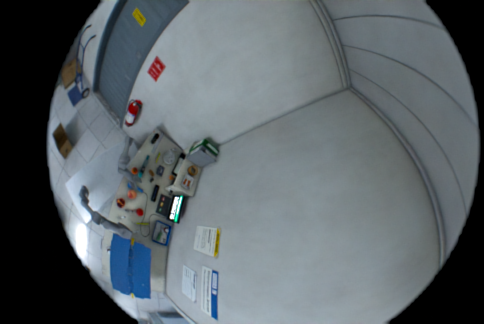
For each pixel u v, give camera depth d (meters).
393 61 0.248
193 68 0.773
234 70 0.818
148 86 0.807
